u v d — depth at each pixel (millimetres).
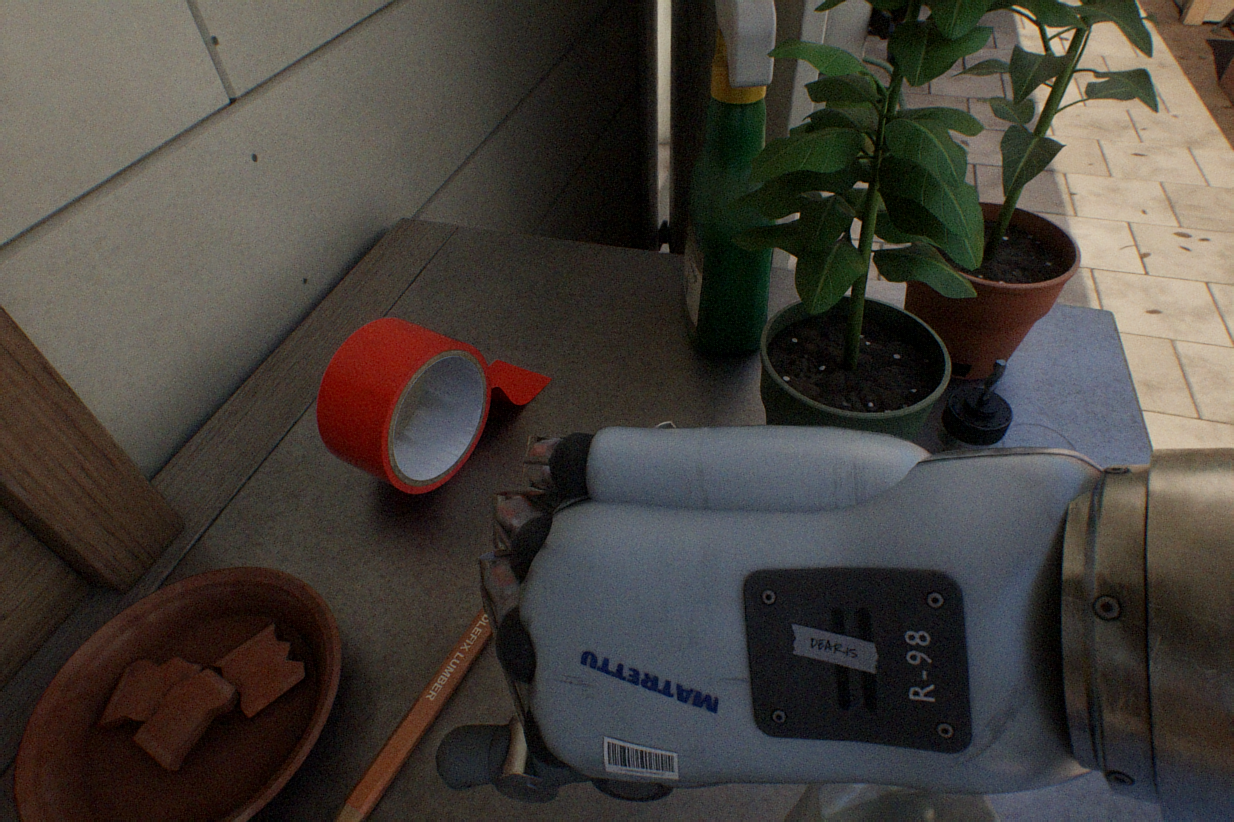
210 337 500
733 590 141
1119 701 108
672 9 1349
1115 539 113
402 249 624
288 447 463
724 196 433
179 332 474
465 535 410
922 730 130
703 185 442
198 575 365
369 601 382
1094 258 2089
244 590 368
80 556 363
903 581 129
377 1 608
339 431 384
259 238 528
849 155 265
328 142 581
